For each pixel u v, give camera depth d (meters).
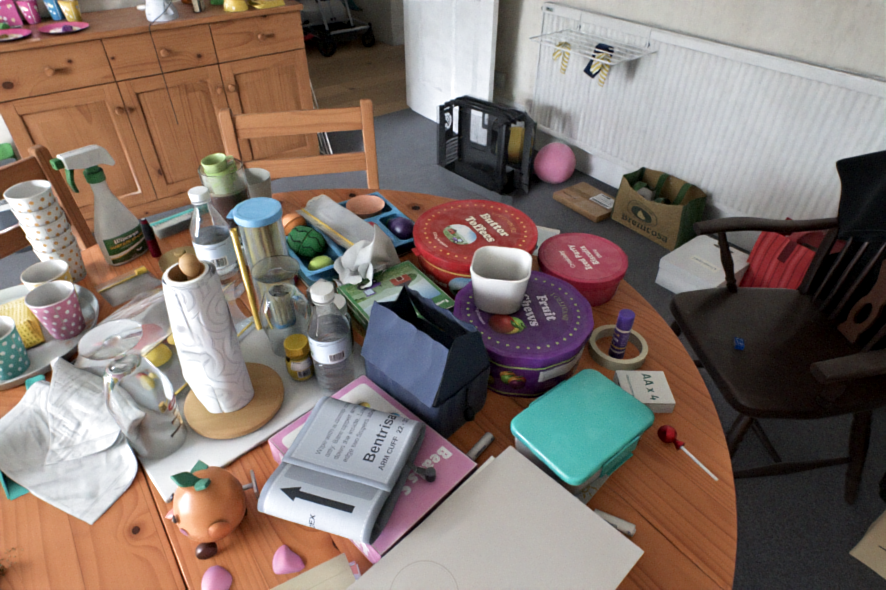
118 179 2.560
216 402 0.769
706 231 1.459
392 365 0.742
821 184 2.090
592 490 0.714
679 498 0.705
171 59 2.441
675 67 2.386
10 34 2.190
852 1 1.883
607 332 0.935
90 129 2.393
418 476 0.673
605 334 0.937
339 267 1.006
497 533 0.615
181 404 0.815
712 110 2.319
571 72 2.840
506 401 0.830
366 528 0.586
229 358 0.731
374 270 0.994
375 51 5.010
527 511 0.635
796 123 2.081
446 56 3.328
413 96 3.768
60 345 0.919
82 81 2.288
